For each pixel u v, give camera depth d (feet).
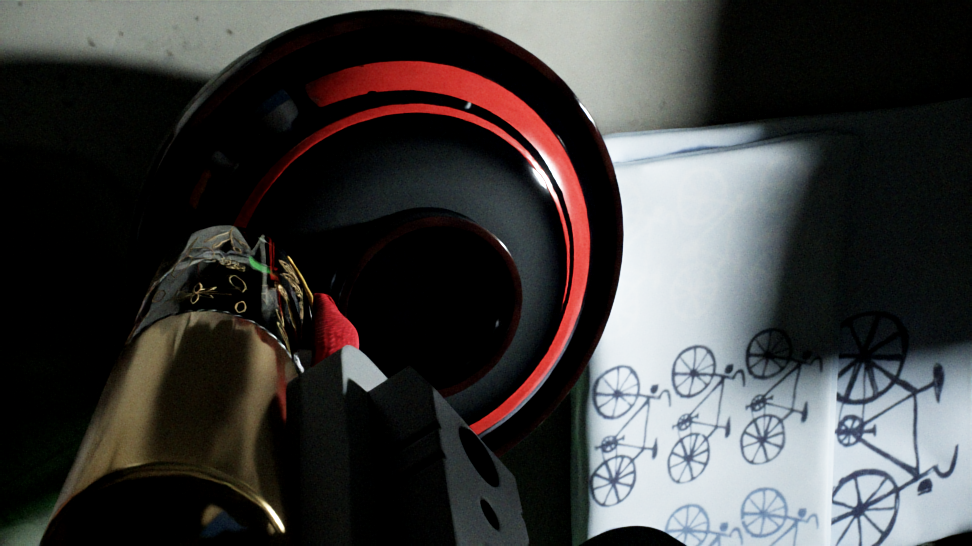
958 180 1.495
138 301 1.015
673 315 1.400
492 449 1.178
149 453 0.337
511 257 1.011
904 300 1.538
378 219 0.995
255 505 0.337
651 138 1.345
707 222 1.377
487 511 0.376
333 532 0.344
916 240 1.508
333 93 0.992
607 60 1.336
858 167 1.447
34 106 1.151
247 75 0.990
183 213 1.001
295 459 0.381
